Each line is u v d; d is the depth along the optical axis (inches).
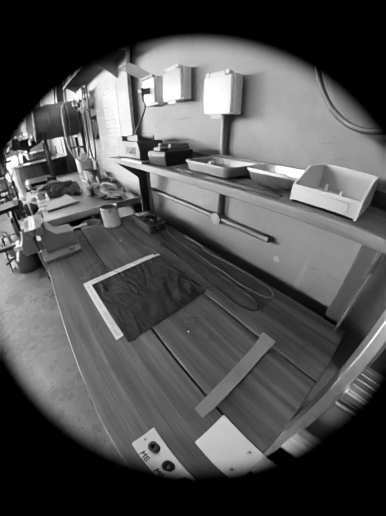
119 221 32.90
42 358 43.05
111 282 20.88
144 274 22.06
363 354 10.71
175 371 13.43
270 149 17.75
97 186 39.11
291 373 13.20
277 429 10.29
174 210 34.81
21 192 63.24
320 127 13.81
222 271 22.89
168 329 16.38
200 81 20.25
